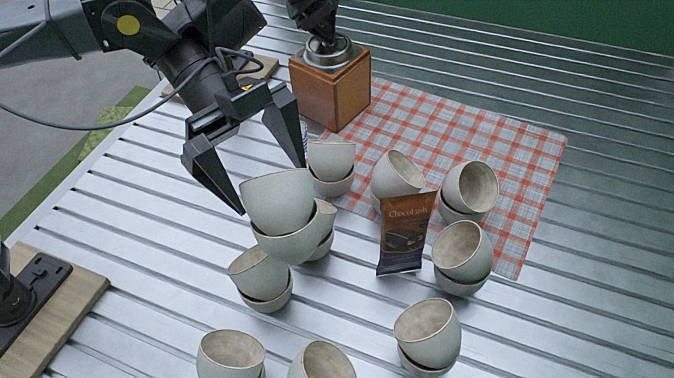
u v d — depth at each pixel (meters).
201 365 0.567
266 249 0.543
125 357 0.700
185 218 0.857
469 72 1.087
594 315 0.710
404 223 0.648
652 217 0.816
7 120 2.215
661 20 1.046
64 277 0.764
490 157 0.917
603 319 0.705
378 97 1.043
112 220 0.861
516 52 1.128
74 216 0.886
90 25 0.451
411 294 0.745
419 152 0.934
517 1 1.141
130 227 0.850
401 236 0.673
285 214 0.508
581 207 0.838
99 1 0.438
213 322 0.729
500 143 0.940
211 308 0.744
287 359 0.690
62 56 0.459
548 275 0.755
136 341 0.715
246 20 0.508
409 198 0.625
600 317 0.707
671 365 0.665
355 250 0.800
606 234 0.798
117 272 0.792
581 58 1.103
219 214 0.867
